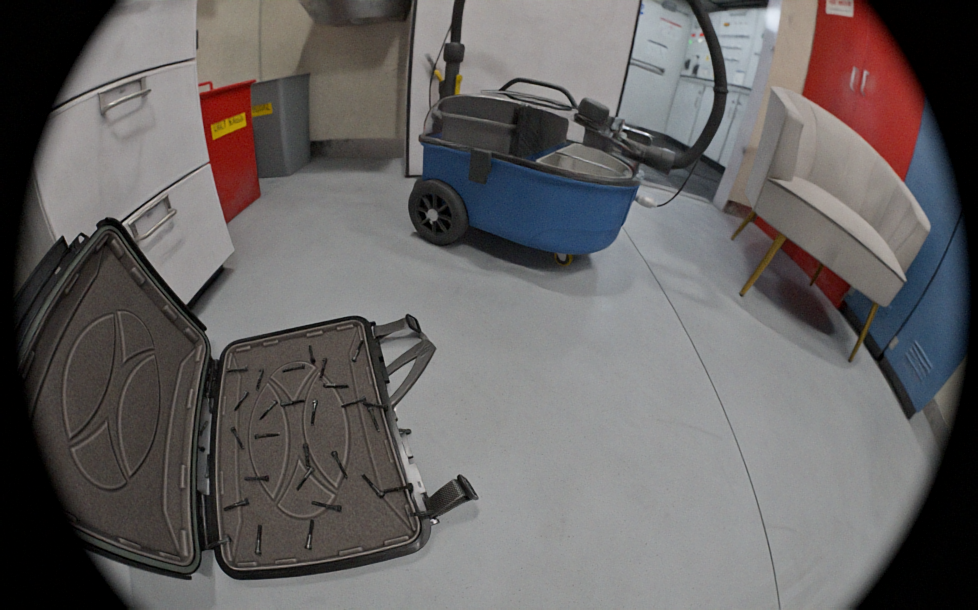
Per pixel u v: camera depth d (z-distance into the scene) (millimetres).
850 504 265
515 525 330
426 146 649
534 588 266
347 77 1082
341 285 632
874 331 645
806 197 554
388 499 321
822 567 191
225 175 723
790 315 771
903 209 401
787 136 559
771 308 783
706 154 2854
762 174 724
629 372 542
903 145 376
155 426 229
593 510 348
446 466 383
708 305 740
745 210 1447
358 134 1264
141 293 278
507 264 759
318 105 1150
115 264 227
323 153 1305
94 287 179
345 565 242
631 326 640
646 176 1695
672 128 3495
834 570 172
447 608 239
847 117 661
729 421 462
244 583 193
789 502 316
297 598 206
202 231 473
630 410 478
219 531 217
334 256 708
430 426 426
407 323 522
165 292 323
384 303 607
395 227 840
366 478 333
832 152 648
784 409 480
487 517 335
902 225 409
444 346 545
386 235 803
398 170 1208
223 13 583
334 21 781
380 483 335
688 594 239
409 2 849
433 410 447
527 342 574
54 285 100
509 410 463
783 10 641
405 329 563
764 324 710
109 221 205
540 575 279
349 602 222
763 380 544
